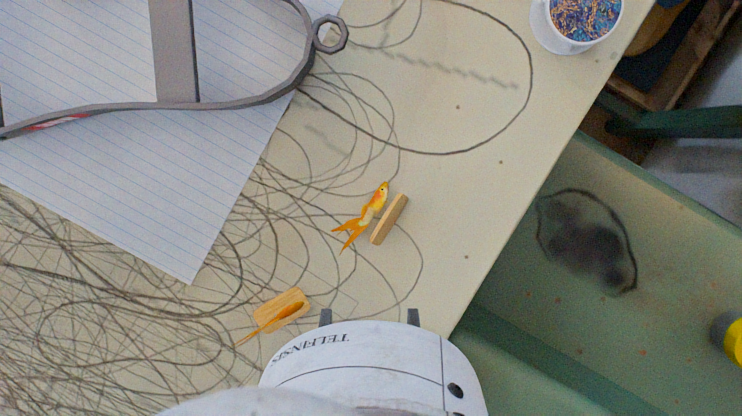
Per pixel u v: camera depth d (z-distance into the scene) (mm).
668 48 1051
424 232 318
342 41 274
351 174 314
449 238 319
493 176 314
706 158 979
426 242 319
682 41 1057
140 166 313
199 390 332
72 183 314
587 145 490
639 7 301
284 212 317
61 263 322
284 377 158
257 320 323
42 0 301
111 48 304
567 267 505
